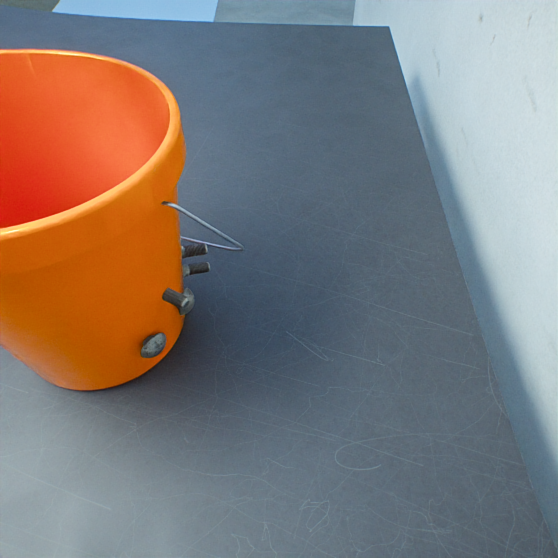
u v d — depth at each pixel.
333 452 0.472
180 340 0.556
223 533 0.424
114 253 0.354
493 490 0.453
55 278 0.337
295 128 0.868
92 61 0.441
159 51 1.065
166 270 0.438
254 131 0.859
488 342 0.882
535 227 0.726
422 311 0.591
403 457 0.471
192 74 0.997
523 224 0.761
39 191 0.523
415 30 1.379
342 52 1.080
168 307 0.480
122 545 0.417
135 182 0.320
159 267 0.420
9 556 0.416
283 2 3.275
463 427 0.492
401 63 1.529
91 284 0.361
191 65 1.024
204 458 0.466
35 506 0.438
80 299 0.368
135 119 0.464
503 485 0.456
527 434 0.749
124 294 0.397
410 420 0.496
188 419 0.492
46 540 0.421
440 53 1.162
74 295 0.361
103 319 0.403
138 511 0.435
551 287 0.684
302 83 0.981
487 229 0.889
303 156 0.810
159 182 0.343
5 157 0.484
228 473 0.457
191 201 0.725
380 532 0.427
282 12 3.160
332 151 0.821
